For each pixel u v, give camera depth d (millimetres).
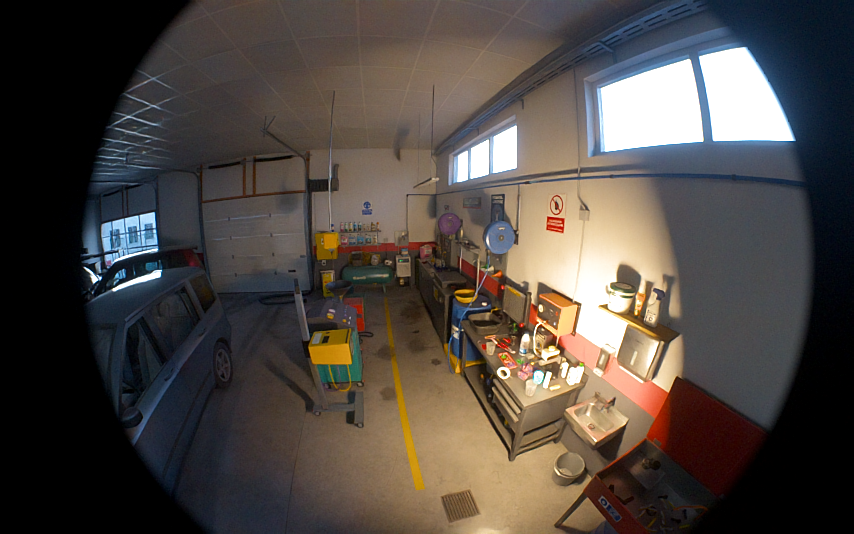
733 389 642
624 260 1520
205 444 1386
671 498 679
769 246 532
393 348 3972
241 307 4884
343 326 2657
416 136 5203
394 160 6409
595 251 1798
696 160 895
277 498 1190
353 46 1707
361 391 2703
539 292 2578
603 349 1596
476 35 1629
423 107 3472
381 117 3860
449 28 1540
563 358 2076
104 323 701
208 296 2786
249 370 2829
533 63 2002
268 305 5204
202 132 2730
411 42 1746
